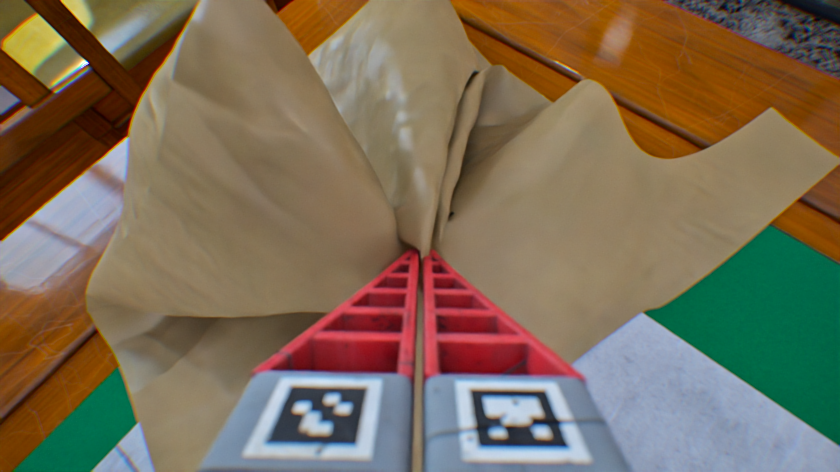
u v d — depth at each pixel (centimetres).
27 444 21.3
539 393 7.5
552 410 7.1
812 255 22.6
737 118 26.2
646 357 21.0
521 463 6.1
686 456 19.2
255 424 6.7
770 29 125.6
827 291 21.8
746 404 19.9
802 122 25.8
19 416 21.9
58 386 22.4
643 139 26.0
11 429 21.6
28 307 24.2
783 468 18.8
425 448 6.6
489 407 7.2
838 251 22.5
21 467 20.9
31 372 22.7
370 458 6.1
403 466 6.1
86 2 80.6
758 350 20.9
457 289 12.7
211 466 6.0
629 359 21.0
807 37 123.6
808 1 123.3
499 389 7.6
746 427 19.5
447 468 6.0
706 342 21.2
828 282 21.9
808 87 26.8
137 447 20.9
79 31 51.9
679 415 19.9
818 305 21.5
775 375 20.4
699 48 28.6
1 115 112.4
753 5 129.8
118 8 79.3
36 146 55.1
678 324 21.6
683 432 19.6
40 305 24.2
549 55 29.1
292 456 6.1
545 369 8.9
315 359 9.7
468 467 6.0
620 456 6.3
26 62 76.0
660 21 29.7
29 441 21.4
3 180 120.2
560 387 7.7
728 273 22.5
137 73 80.0
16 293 24.6
